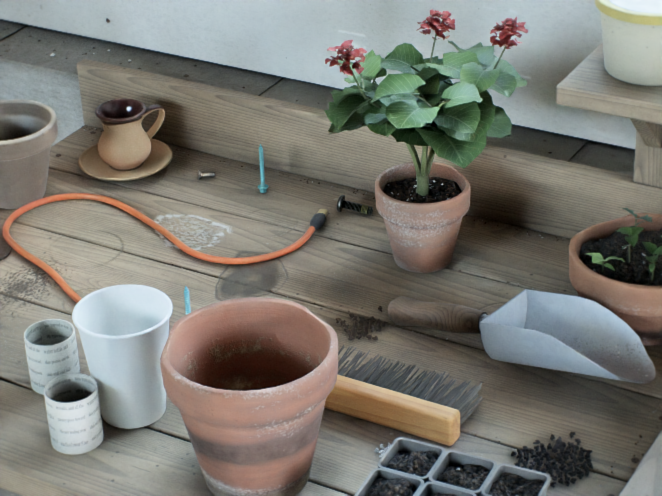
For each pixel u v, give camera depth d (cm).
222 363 144.9
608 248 164.1
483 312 159.3
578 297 157.7
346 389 150.5
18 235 183.7
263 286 172.3
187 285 173.1
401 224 169.4
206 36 208.2
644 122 161.6
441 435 147.0
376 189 170.9
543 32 183.6
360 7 194.4
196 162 197.9
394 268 174.7
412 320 162.7
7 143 181.9
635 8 149.9
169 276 174.9
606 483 142.1
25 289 173.4
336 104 165.3
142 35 213.5
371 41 195.9
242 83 204.9
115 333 153.6
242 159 197.2
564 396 153.5
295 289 171.7
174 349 139.9
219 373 145.0
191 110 197.7
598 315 157.0
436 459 137.9
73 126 213.1
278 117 191.5
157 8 210.2
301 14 199.2
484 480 135.5
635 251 163.1
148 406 150.4
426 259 172.3
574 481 142.0
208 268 176.0
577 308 158.2
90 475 145.5
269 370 145.7
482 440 148.0
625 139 184.6
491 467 136.5
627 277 159.0
